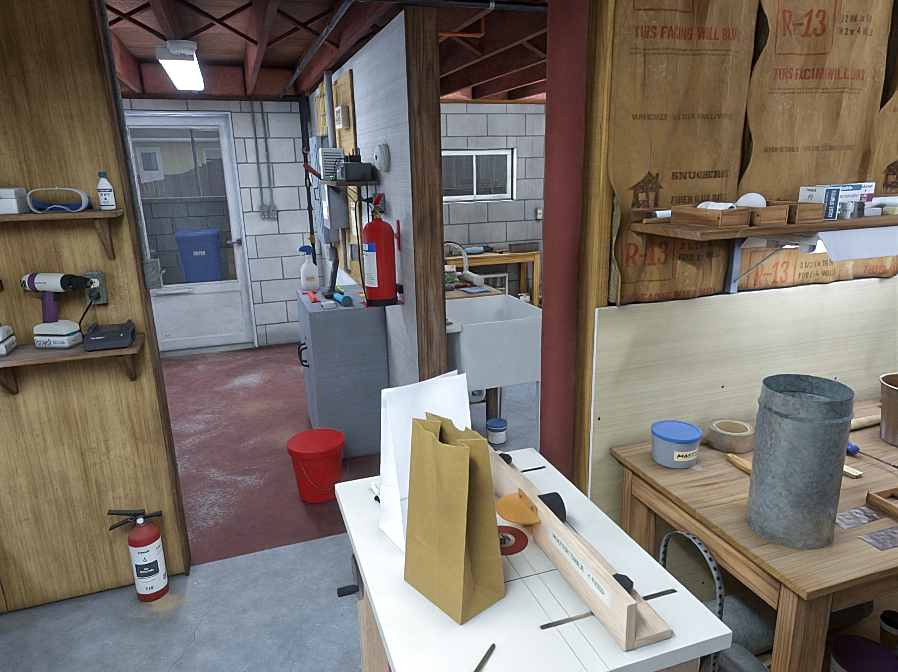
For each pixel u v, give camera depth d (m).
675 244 1.519
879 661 1.547
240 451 3.578
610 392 1.570
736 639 1.643
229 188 5.409
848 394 1.166
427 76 2.429
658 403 1.631
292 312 5.686
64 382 2.186
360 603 1.480
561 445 1.581
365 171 3.092
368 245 2.776
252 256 5.449
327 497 3.010
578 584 1.057
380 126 2.958
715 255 1.571
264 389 4.569
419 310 2.661
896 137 1.670
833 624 1.754
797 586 1.083
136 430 2.305
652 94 1.400
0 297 2.060
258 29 2.915
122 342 2.024
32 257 2.061
